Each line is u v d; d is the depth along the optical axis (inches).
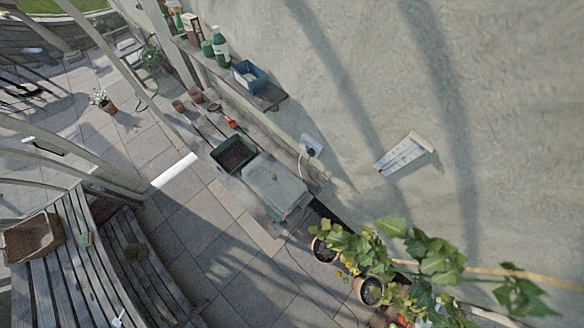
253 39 25.56
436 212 22.62
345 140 27.25
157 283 45.10
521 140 10.05
